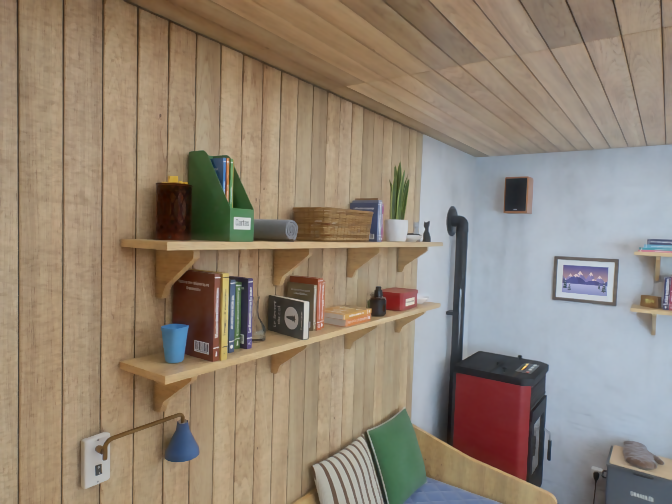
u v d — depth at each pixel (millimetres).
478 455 2928
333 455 2142
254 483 1783
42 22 1108
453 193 3243
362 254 2163
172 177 1332
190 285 1379
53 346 1167
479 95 2013
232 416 1671
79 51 1179
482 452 2913
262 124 1714
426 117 2418
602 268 3101
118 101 1268
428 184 2903
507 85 1867
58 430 1188
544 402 3054
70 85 1166
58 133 1149
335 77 1836
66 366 1195
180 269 1317
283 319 1709
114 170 1269
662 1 1183
